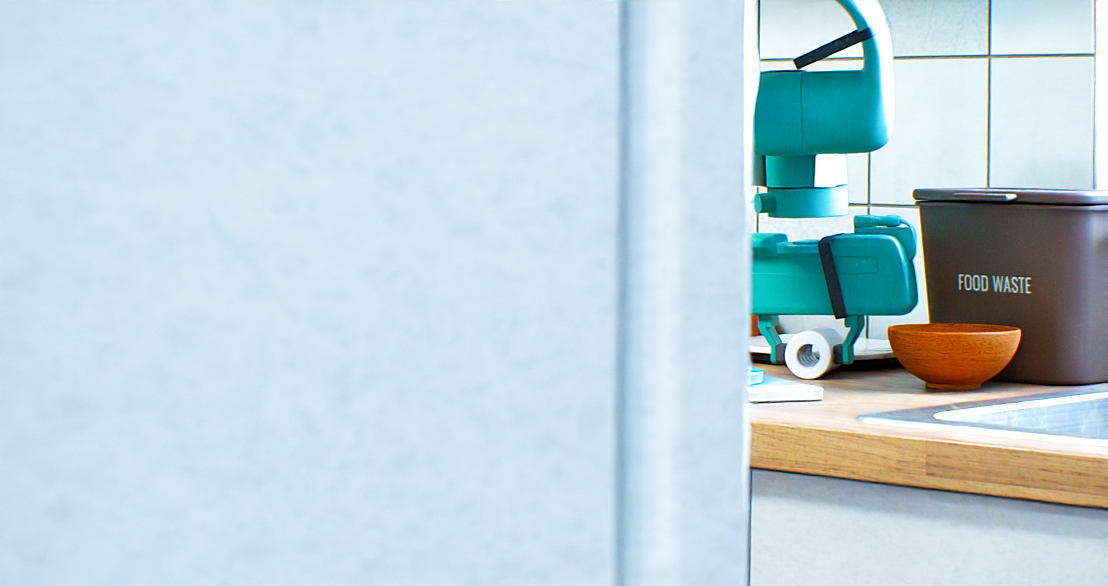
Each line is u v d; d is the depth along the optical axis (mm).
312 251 654
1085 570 1883
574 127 717
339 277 661
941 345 2294
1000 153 2611
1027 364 2387
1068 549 1893
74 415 605
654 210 748
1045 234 2358
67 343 603
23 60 591
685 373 754
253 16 637
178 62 622
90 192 606
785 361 2450
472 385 695
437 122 682
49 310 599
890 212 2713
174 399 626
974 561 1954
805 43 2785
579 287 722
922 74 2677
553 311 715
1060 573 1899
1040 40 2570
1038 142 2577
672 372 752
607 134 727
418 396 681
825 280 2415
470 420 695
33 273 596
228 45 632
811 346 2495
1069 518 1892
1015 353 2395
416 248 679
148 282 619
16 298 593
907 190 2696
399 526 679
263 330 644
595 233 725
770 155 2351
